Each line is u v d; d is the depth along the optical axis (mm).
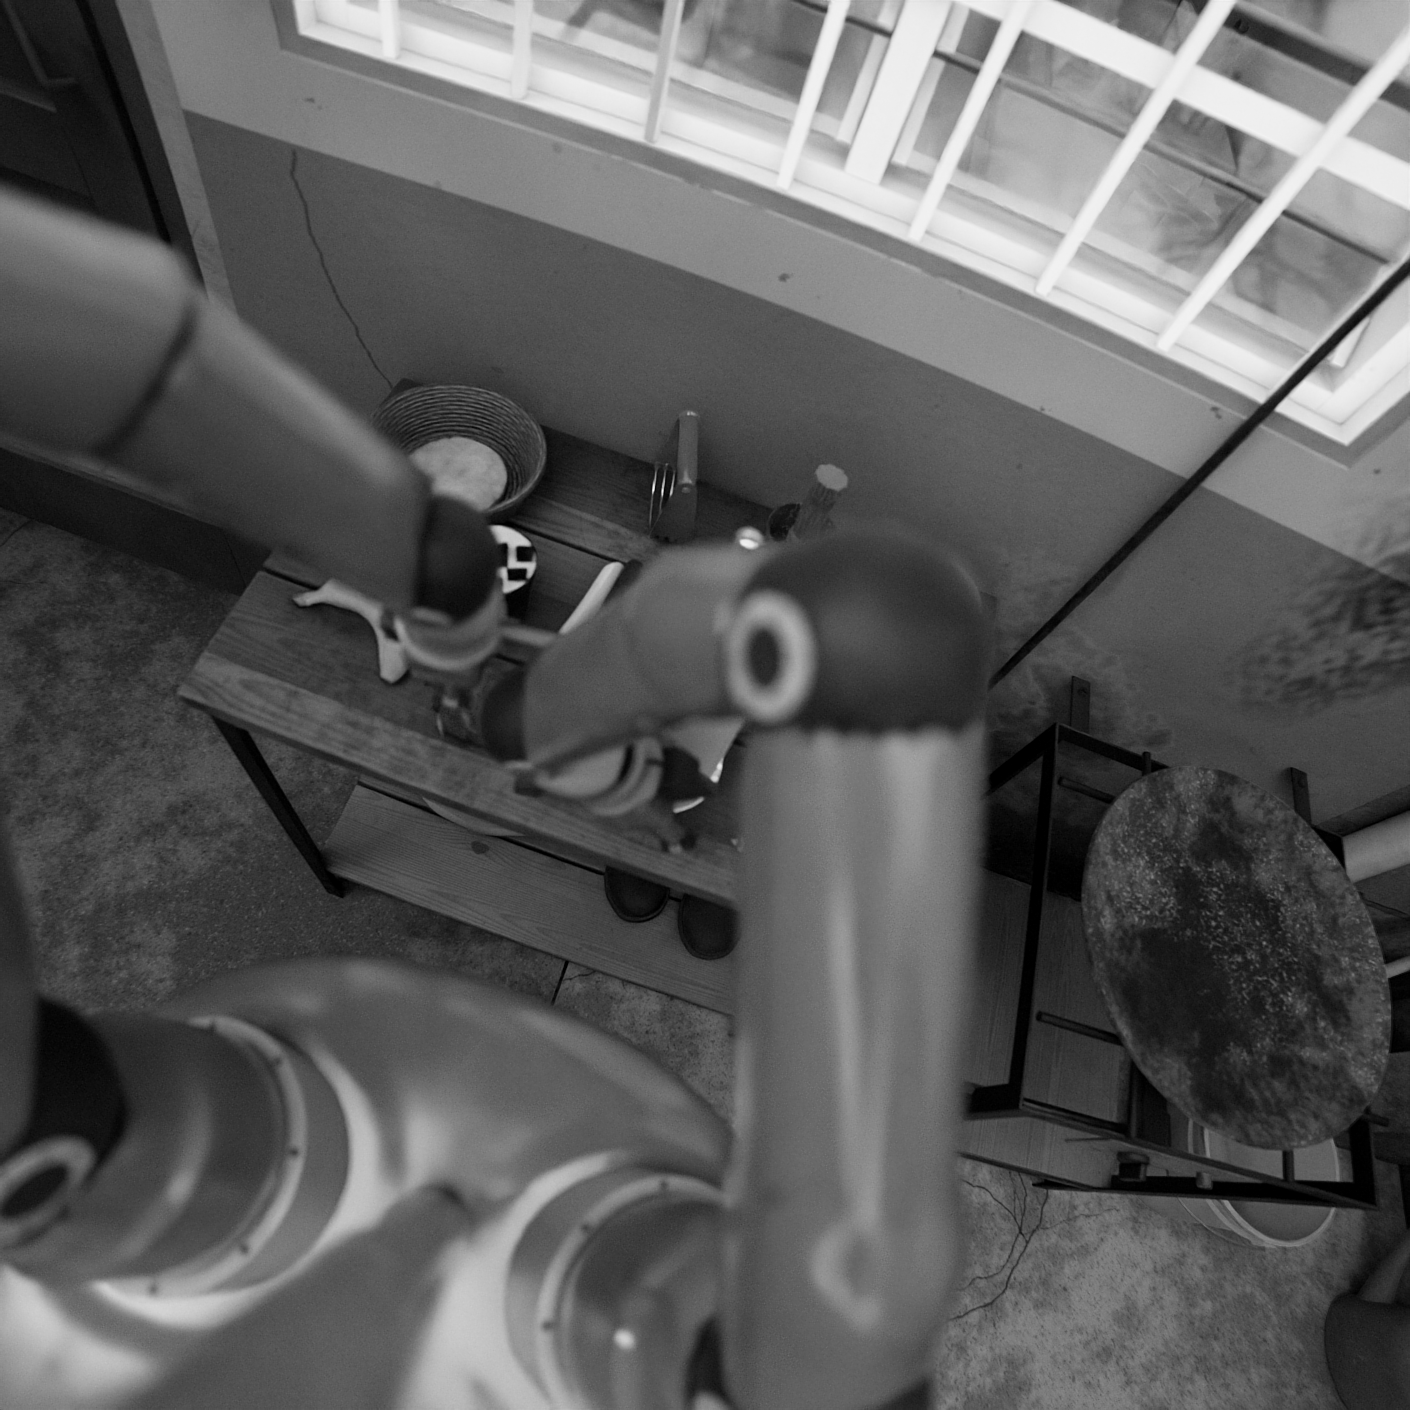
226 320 269
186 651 1599
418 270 891
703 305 842
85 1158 320
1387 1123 897
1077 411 819
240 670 802
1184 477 843
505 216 809
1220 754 1214
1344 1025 927
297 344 1032
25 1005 281
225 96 761
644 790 593
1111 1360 1354
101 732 1486
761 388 912
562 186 767
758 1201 294
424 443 975
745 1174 303
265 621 832
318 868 1304
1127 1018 863
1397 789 1155
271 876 1444
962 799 268
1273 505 834
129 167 852
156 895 1381
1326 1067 895
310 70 721
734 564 312
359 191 821
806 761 264
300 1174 432
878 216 742
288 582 858
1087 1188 1318
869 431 921
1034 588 1048
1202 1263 1466
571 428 1040
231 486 290
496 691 510
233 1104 404
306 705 801
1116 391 787
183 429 261
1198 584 957
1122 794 986
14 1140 290
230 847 1450
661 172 735
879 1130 271
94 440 241
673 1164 525
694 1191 495
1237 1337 1414
